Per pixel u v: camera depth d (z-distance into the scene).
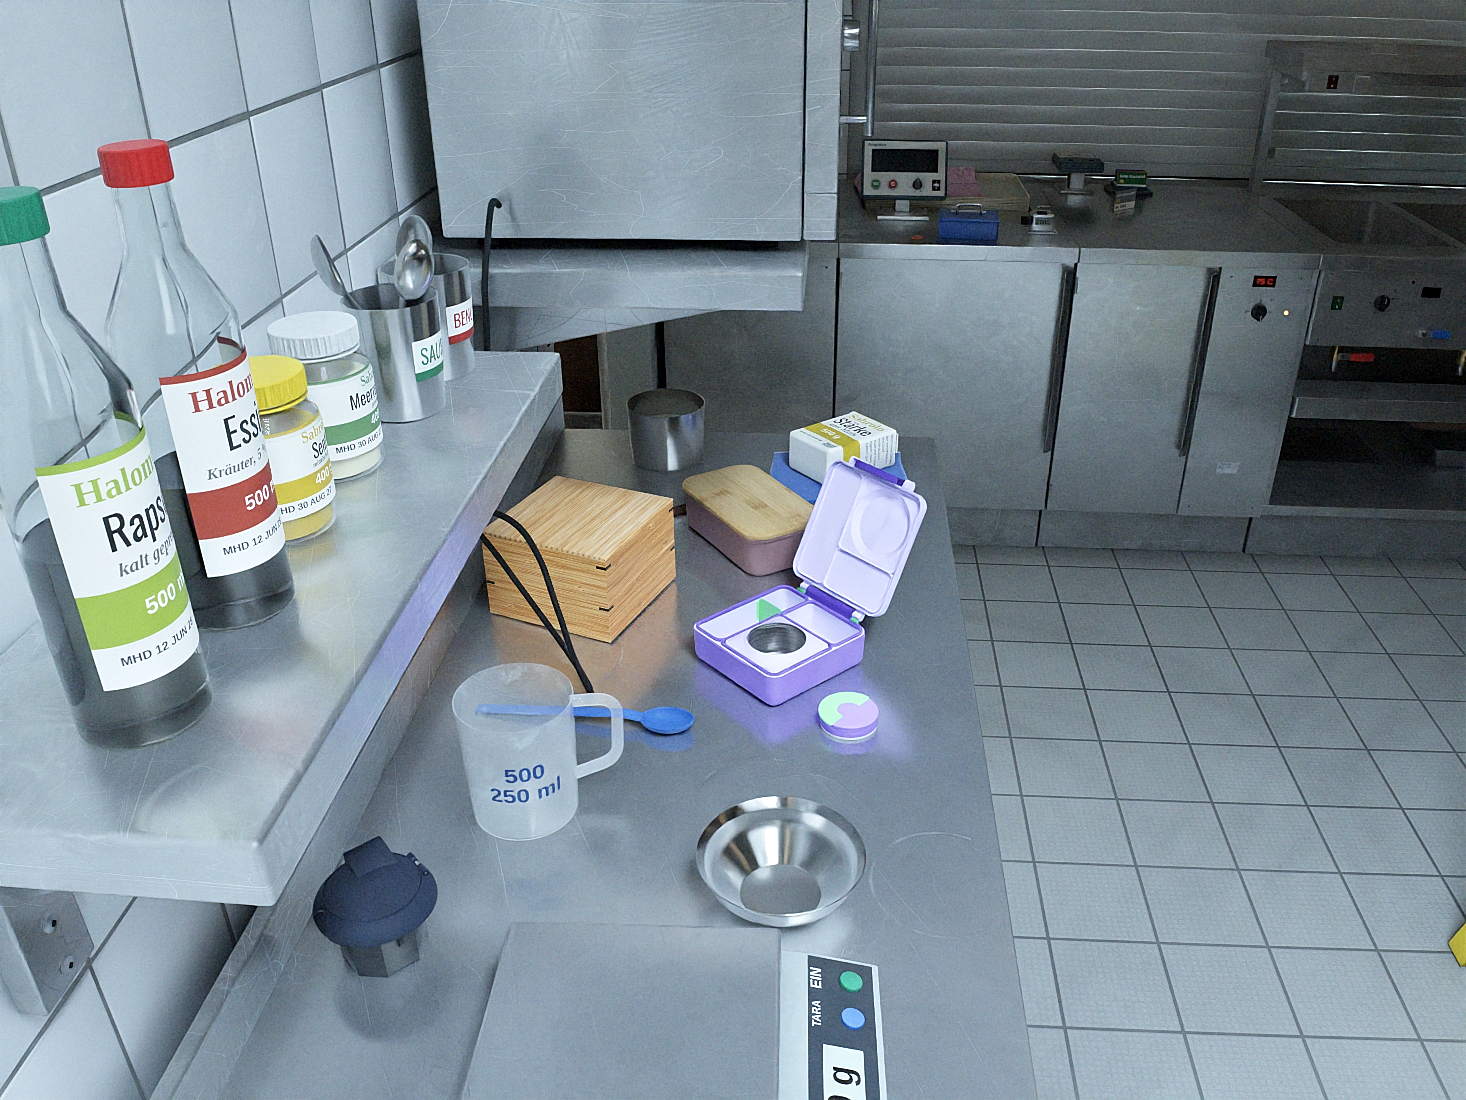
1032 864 2.341
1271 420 3.169
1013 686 2.870
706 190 1.219
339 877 0.970
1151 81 3.566
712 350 3.196
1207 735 2.695
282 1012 0.936
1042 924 2.203
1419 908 2.219
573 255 1.252
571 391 4.043
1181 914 2.219
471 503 0.844
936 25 3.540
